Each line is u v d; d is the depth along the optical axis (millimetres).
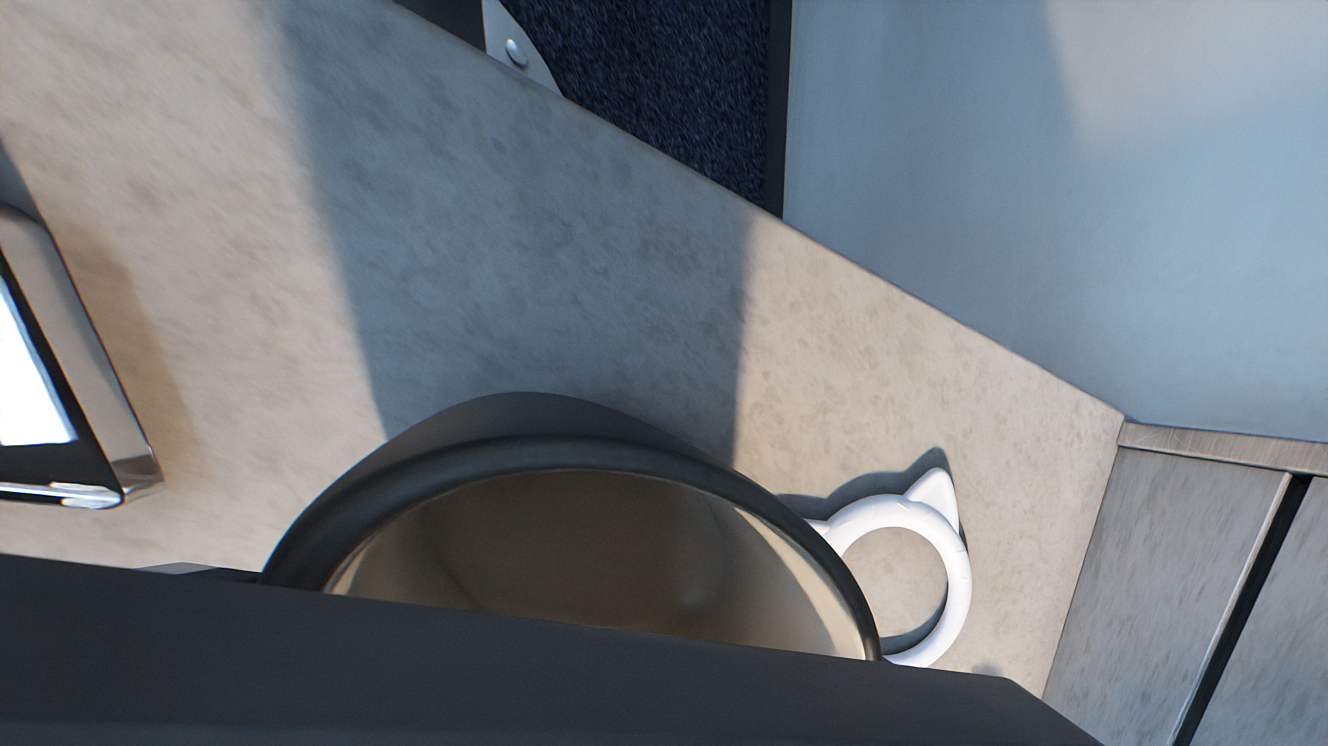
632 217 138
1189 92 266
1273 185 242
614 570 167
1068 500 278
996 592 278
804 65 576
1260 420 257
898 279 481
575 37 552
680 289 150
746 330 163
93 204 97
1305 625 220
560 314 138
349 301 118
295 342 117
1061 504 276
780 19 606
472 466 58
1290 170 236
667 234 143
